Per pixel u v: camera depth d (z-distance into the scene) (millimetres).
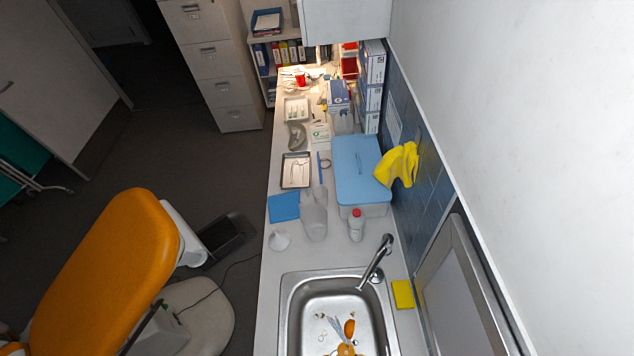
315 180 1396
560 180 324
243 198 2460
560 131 317
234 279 1997
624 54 243
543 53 331
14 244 2406
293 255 1152
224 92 2647
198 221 2354
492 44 425
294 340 1034
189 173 2732
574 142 301
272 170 1471
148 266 1033
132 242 1111
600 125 270
